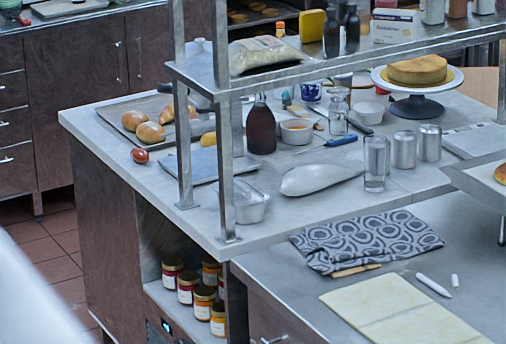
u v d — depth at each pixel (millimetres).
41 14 4951
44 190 5168
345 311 2756
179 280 3534
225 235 3083
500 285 2862
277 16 5553
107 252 3906
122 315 3925
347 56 3074
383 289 2843
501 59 3713
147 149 3629
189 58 3148
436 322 2702
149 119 3871
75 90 5079
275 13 5535
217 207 3281
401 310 2754
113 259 3869
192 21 5254
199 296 3444
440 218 3192
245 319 3200
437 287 2836
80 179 3976
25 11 5043
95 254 4022
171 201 3321
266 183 3414
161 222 3648
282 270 2956
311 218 3209
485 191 3051
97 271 4047
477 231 3119
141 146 3624
